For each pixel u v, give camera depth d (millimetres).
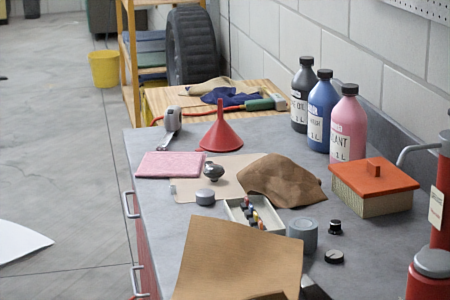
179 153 1714
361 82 1828
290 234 1254
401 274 1171
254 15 2871
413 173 1529
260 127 1903
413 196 1462
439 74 1405
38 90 5562
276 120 1955
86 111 4994
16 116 4937
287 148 1750
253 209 1374
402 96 1593
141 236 1770
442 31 1372
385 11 1631
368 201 1363
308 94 1796
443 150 1118
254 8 2859
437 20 1340
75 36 7561
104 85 5547
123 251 3065
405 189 1368
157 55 4263
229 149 1734
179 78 3418
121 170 3943
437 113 1434
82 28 7983
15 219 3378
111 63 5482
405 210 1401
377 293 1119
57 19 8630
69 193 3661
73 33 7725
